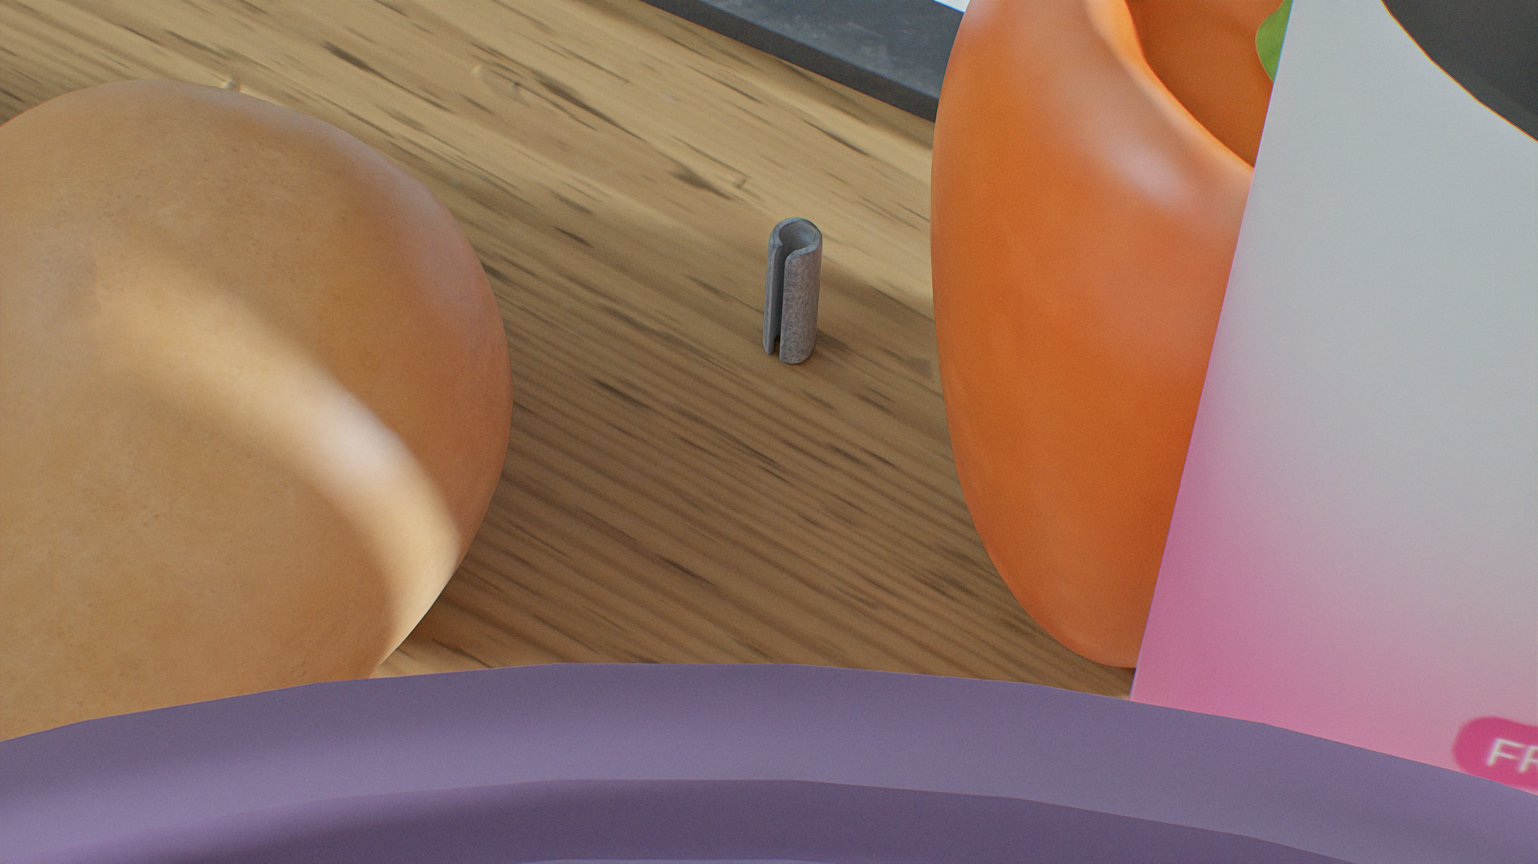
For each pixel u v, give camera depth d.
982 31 0.297
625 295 0.386
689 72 0.411
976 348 0.306
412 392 0.311
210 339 0.299
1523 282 0.183
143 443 0.297
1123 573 0.311
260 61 0.409
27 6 0.414
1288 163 0.201
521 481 0.367
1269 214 0.207
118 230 0.300
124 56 0.409
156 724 0.067
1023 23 0.291
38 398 0.297
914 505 0.368
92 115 0.310
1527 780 0.217
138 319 0.298
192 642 0.300
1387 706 0.217
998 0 0.296
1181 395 0.285
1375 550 0.208
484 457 0.323
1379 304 0.194
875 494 0.368
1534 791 0.218
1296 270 0.203
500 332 0.328
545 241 0.391
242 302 0.301
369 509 0.309
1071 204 0.283
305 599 0.307
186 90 0.316
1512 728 0.213
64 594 0.296
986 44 0.296
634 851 0.068
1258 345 0.212
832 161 0.402
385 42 0.412
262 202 0.305
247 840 0.066
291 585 0.306
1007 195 0.290
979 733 0.067
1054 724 0.067
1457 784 0.067
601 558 0.361
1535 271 0.182
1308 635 0.219
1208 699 0.236
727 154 0.402
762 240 0.393
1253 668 0.227
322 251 0.306
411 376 0.311
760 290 0.388
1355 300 0.196
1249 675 0.228
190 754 0.066
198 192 0.303
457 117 0.404
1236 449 0.220
